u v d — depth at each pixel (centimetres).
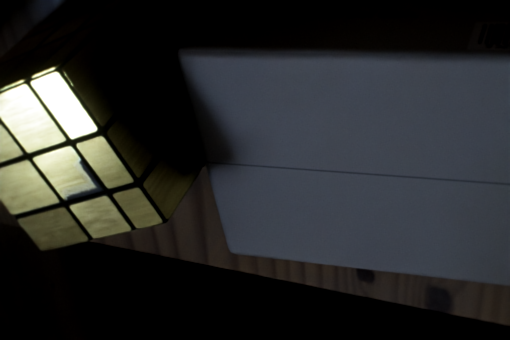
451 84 21.7
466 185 23.5
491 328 103.4
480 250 24.8
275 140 24.9
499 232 24.1
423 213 24.7
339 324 118.2
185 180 26.5
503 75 21.0
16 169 26.2
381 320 110.7
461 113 22.1
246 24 24.6
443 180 23.7
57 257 101.3
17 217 27.8
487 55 21.0
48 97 23.8
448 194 23.9
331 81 22.9
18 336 96.1
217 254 34.3
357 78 22.6
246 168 26.0
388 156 23.8
